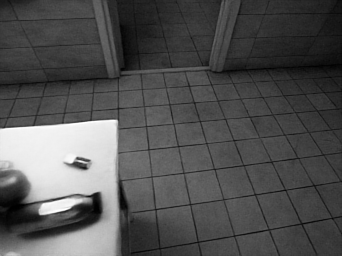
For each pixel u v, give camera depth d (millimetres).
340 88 2000
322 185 1374
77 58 1742
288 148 1545
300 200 1306
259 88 1942
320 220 1235
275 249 1132
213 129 1624
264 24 1757
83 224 430
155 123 1635
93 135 567
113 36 1669
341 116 1771
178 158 1455
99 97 1780
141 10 2811
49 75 1823
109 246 408
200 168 1416
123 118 1651
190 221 1205
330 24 1847
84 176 495
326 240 1168
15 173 409
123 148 1485
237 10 1620
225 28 1733
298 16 1744
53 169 501
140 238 1139
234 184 1355
